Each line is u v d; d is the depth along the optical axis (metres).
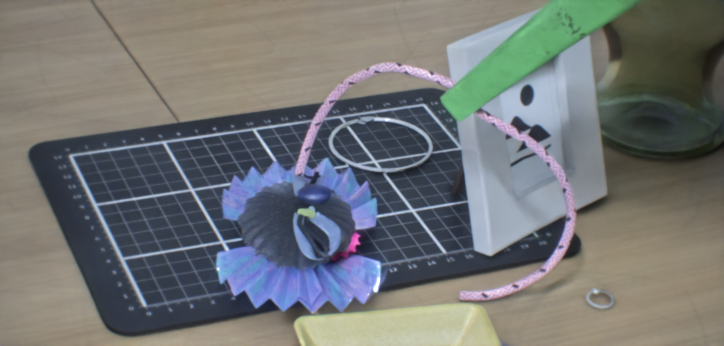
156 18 1.062
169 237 0.851
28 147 0.922
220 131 0.943
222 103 0.976
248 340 0.789
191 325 0.794
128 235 0.851
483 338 0.773
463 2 1.108
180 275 0.824
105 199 0.877
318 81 1.005
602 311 0.825
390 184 0.907
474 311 0.786
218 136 0.938
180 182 0.896
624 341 0.806
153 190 0.888
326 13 1.082
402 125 0.958
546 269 0.814
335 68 1.020
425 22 1.080
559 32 0.730
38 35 1.033
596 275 0.851
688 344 0.807
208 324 0.797
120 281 0.817
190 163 0.913
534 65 0.748
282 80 1.004
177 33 1.046
